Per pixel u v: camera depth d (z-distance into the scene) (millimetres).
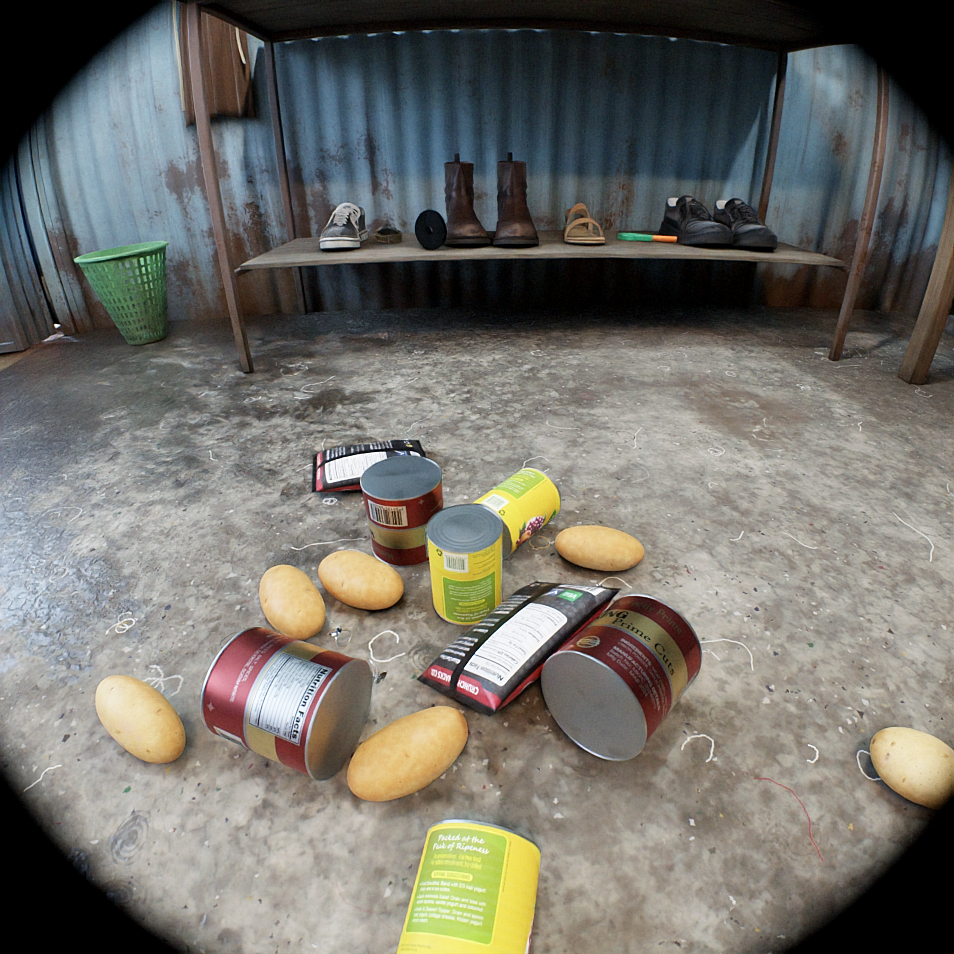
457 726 375
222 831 337
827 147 1361
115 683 381
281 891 305
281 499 705
